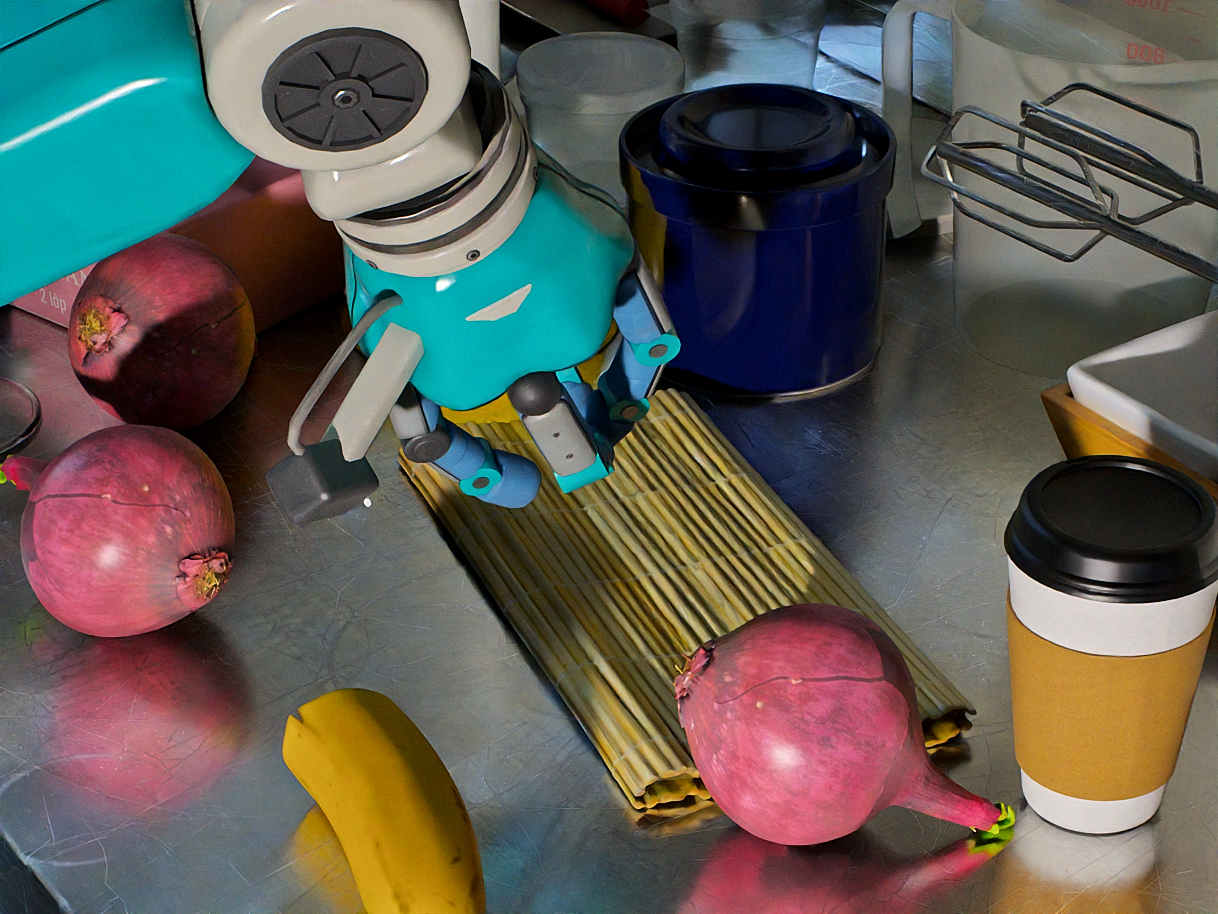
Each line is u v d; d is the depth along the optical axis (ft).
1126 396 3.400
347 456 2.657
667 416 3.619
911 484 3.552
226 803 2.996
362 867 2.777
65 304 3.857
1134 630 2.771
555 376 2.769
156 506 3.117
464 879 2.728
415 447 2.944
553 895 2.870
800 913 2.847
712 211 3.586
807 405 3.720
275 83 2.358
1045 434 3.658
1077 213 3.091
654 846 2.937
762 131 3.692
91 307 3.494
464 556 3.407
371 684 3.181
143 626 3.180
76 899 2.862
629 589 3.310
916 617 3.299
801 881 2.890
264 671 3.202
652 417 3.623
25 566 3.170
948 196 4.170
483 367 2.720
